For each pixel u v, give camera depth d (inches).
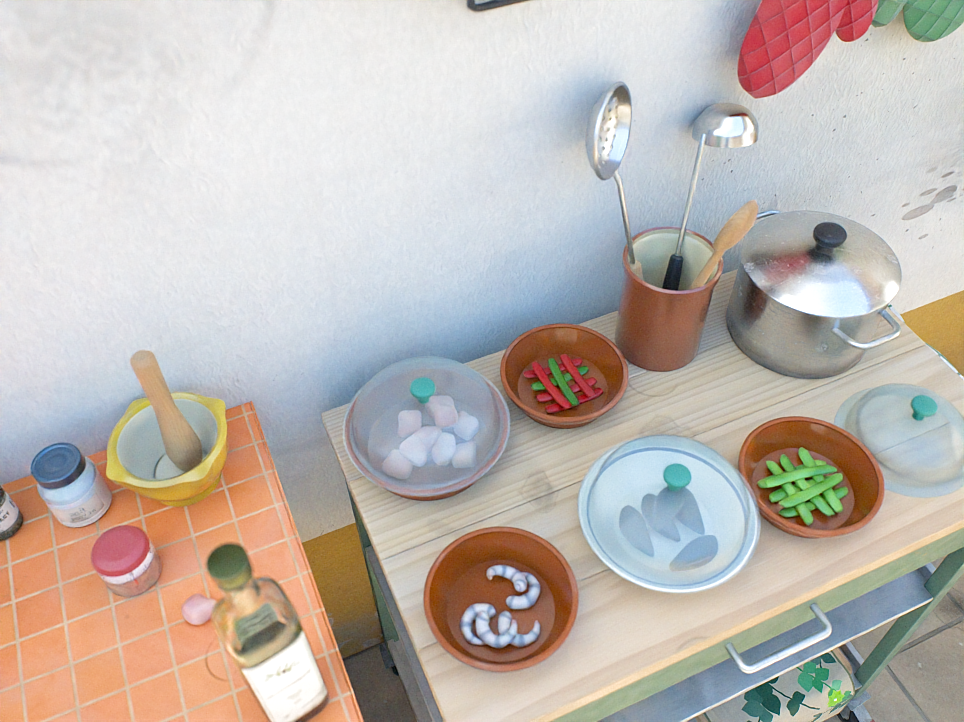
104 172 33.87
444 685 36.60
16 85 30.32
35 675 36.75
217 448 40.01
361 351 46.93
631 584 39.40
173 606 38.64
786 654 40.32
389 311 45.67
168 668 36.85
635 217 48.46
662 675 39.83
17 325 37.05
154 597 38.93
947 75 51.01
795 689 61.97
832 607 43.77
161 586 39.27
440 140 39.36
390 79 36.16
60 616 38.43
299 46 33.55
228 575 26.97
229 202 37.10
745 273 45.56
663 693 49.16
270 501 42.03
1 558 40.30
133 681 36.52
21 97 30.67
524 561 39.68
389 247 42.57
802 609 41.75
